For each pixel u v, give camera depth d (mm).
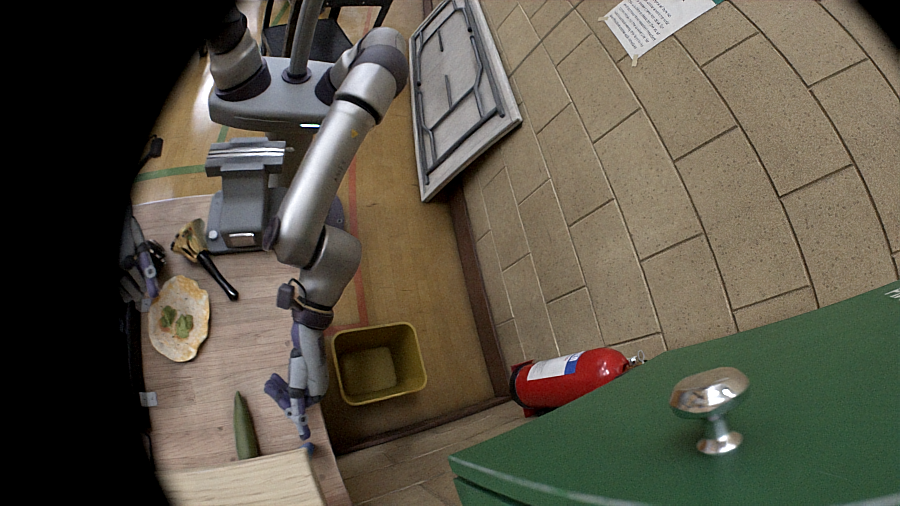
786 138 533
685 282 798
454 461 191
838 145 440
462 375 1466
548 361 864
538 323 1263
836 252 493
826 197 491
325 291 330
